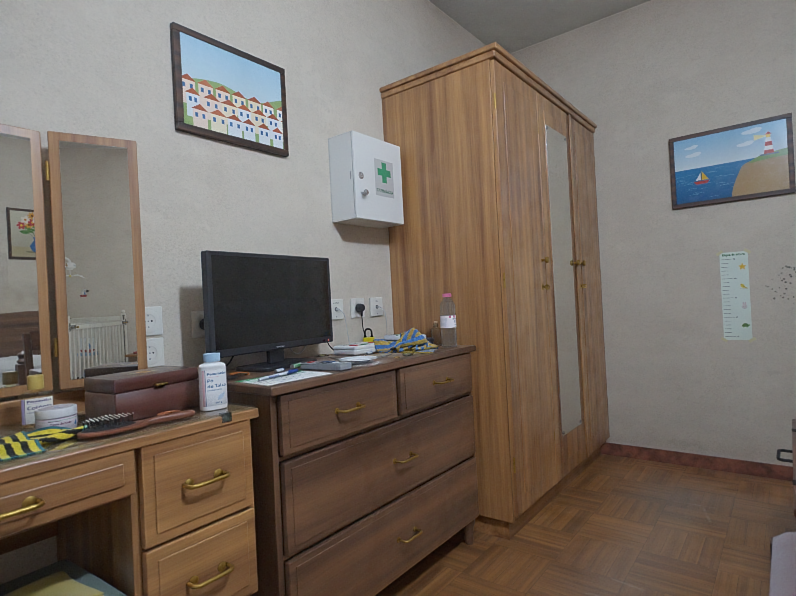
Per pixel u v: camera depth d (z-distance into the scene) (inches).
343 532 54.25
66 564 42.49
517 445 77.34
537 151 89.00
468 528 77.07
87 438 37.28
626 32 111.97
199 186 61.52
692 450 106.22
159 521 39.06
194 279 60.45
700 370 104.91
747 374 100.00
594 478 102.11
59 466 33.97
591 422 105.29
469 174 79.87
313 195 76.37
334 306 78.34
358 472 56.21
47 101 49.24
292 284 65.17
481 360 79.44
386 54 92.30
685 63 105.15
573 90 119.40
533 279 84.71
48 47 49.54
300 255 73.78
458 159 81.04
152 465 38.97
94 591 37.67
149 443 38.71
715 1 101.70
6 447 34.40
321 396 52.32
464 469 74.08
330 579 52.20
